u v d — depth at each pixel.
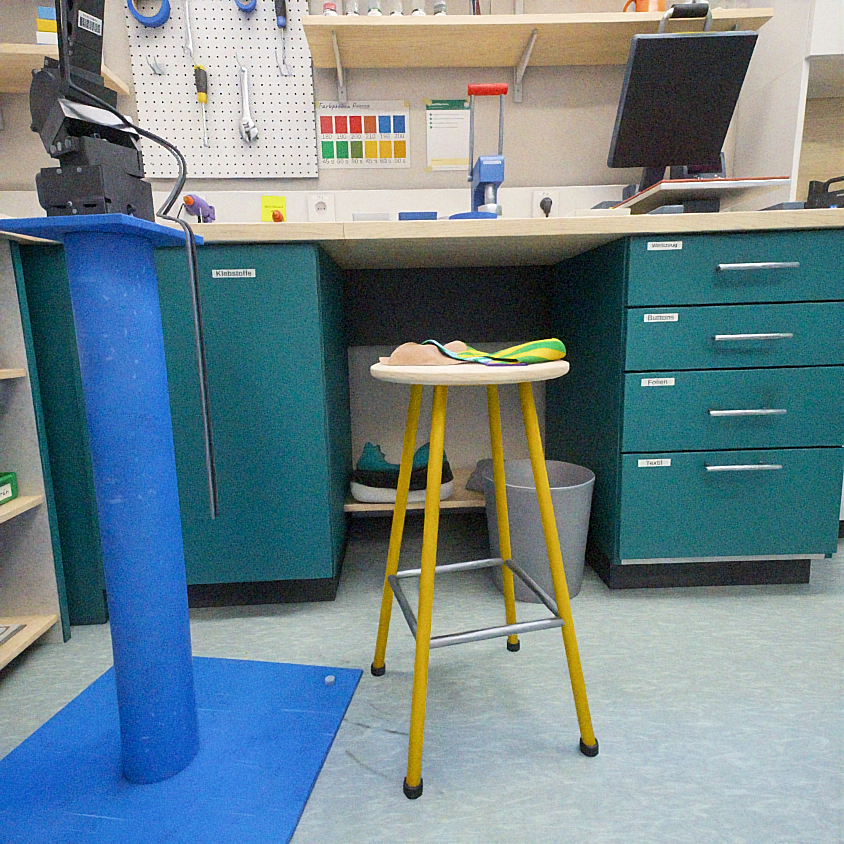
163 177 1.772
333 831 0.768
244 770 0.860
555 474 1.530
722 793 0.818
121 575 0.791
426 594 0.817
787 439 1.305
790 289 1.251
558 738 0.923
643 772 0.854
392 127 1.795
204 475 1.260
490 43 1.625
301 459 1.264
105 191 0.705
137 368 0.759
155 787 0.836
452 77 1.783
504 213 1.796
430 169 1.819
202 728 0.951
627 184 1.857
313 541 1.295
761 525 1.336
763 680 1.064
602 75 1.801
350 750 0.908
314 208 1.759
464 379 0.750
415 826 0.771
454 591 1.427
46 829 0.778
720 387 1.279
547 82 1.797
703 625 1.251
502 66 1.784
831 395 1.293
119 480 0.769
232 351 1.219
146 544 0.792
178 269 1.188
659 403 1.279
